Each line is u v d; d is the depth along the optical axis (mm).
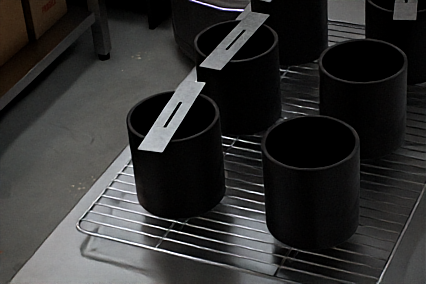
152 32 3165
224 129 1075
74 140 2744
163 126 948
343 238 931
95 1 2946
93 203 1006
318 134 954
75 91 2933
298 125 949
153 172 953
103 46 3021
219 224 997
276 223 932
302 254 956
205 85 1060
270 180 912
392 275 926
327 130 948
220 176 980
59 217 2496
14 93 2692
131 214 1018
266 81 1052
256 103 1058
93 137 2749
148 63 3024
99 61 3052
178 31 2941
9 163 2683
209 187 969
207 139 944
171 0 2951
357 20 1285
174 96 985
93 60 3059
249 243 973
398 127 1024
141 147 924
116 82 2955
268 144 933
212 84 1052
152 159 945
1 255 2402
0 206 2545
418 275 924
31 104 2895
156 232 994
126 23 3220
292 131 951
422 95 1146
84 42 3145
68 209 2518
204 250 969
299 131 953
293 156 965
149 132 941
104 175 1071
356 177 914
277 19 1145
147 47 3097
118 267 959
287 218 918
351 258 947
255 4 1156
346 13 1300
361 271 933
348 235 935
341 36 1219
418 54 1108
